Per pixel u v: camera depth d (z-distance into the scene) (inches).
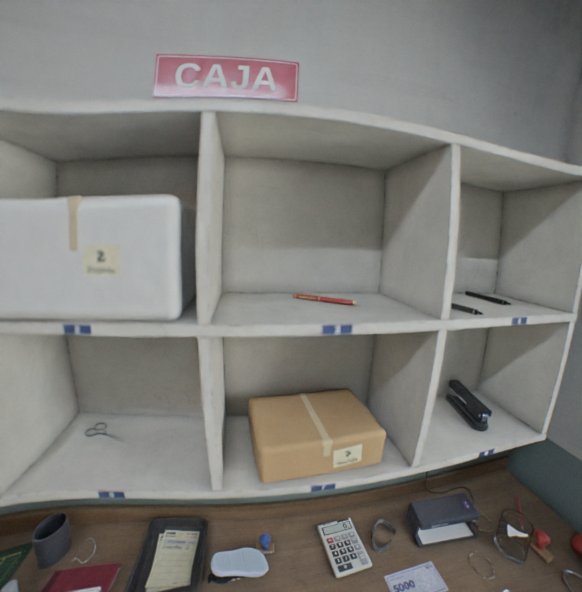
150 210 15.46
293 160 25.89
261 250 26.87
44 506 27.71
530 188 26.45
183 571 24.53
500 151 18.25
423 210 21.59
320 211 27.16
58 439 21.90
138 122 15.58
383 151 21.51
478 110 28.36
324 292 28.60
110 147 19.80
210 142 15.19
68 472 18.66
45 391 21.08
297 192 26.49
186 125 16.82
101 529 27.94
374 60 25.54
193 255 21.90
